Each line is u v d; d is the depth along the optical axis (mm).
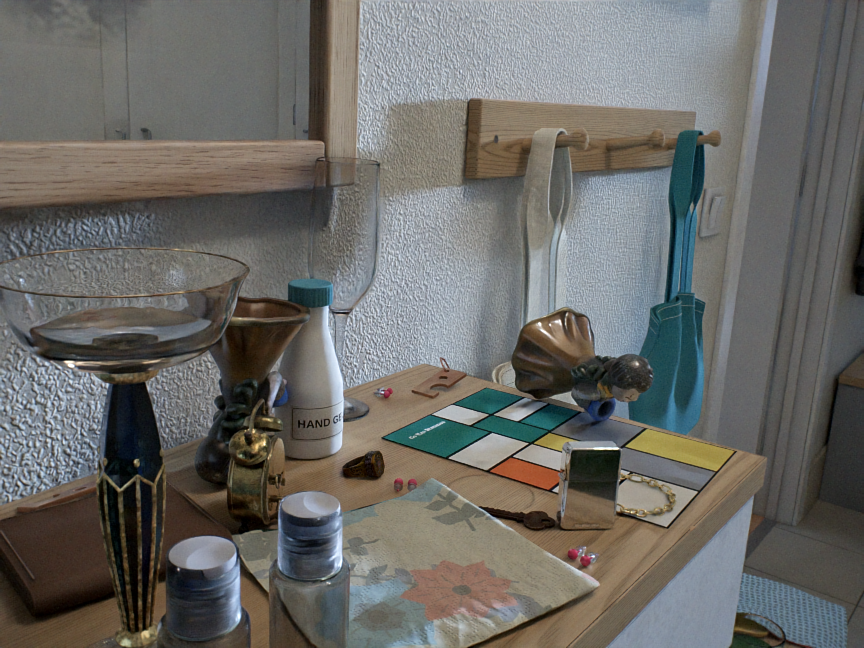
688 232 1330
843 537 2579
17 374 558
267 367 584
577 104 1045
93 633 424
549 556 500
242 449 504
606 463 542
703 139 1254
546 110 988
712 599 642
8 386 555
